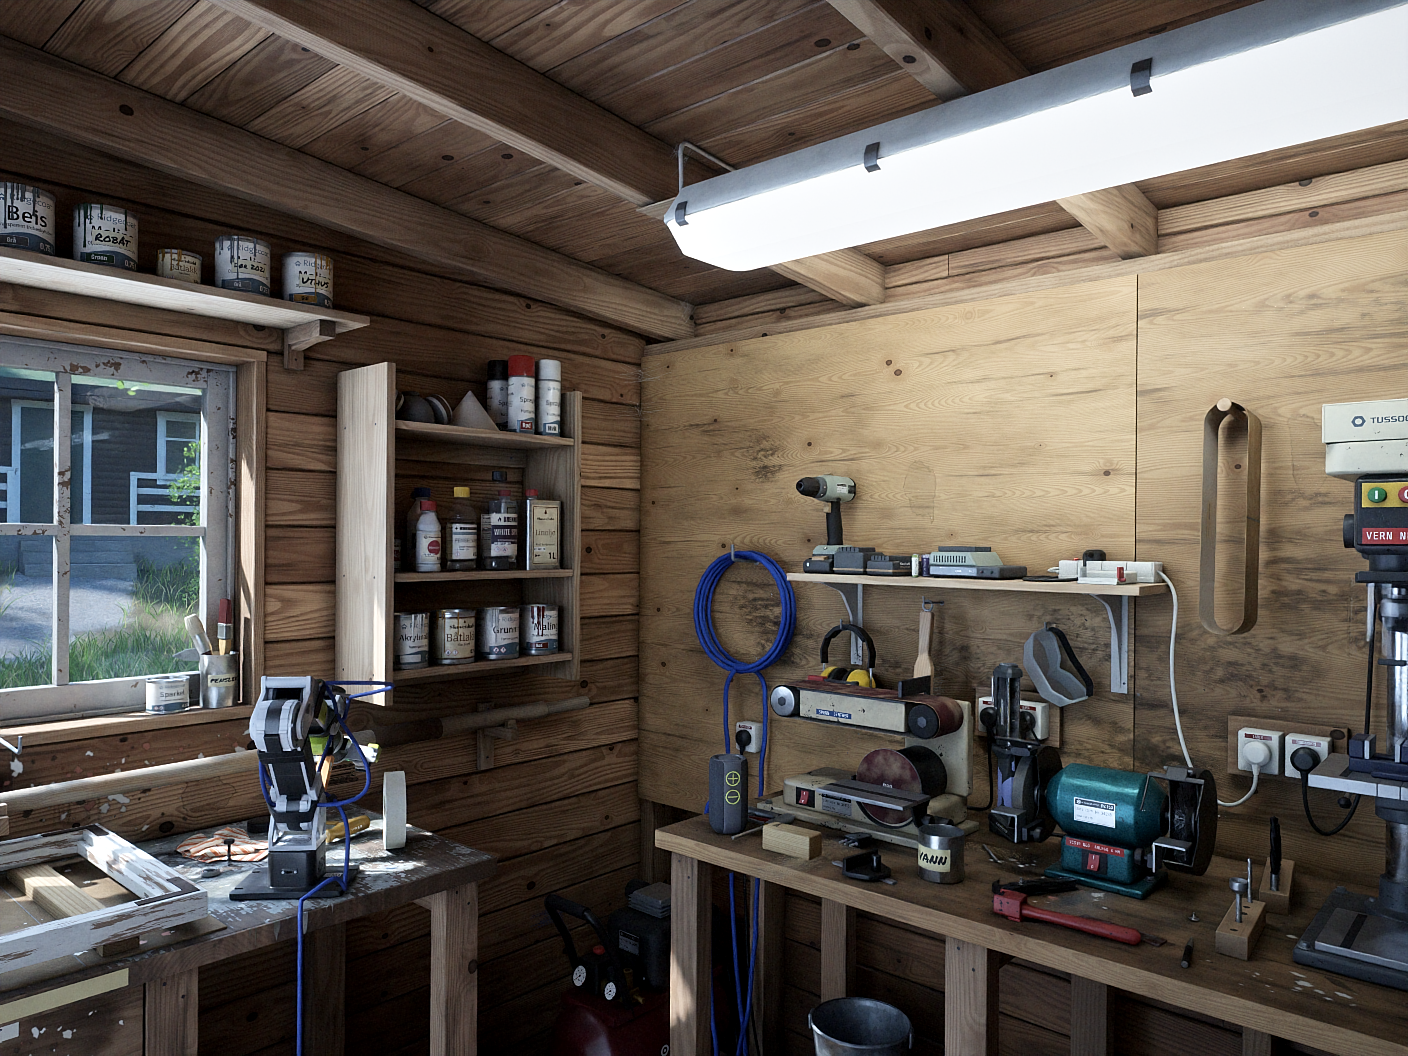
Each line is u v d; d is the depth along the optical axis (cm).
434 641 220.8
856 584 238.8
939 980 236.5
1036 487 209.7
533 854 262.1
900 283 245.0
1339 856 172.5
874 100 167.3
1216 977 133.6
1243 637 182.8
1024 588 190.7
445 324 240.5
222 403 210.6
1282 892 157.0
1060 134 126.2
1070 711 204.5
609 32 151.6
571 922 272.0
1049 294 208.1
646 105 173.8
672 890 199.5
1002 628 214.7
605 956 240.3
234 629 211.2
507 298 254.5
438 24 149.6
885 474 234.7
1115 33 144.0
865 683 228.8
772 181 155.5
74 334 180.2
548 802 267.0
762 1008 260.6
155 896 142.5
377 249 226.6
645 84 166.6
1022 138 129.3
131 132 177.3
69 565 189.7
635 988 232.0
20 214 161.4
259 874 168.0
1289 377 178.1
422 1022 236.7
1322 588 174.4
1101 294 200.7
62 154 179.1
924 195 142.3
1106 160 127.0
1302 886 169.3
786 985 267.6
